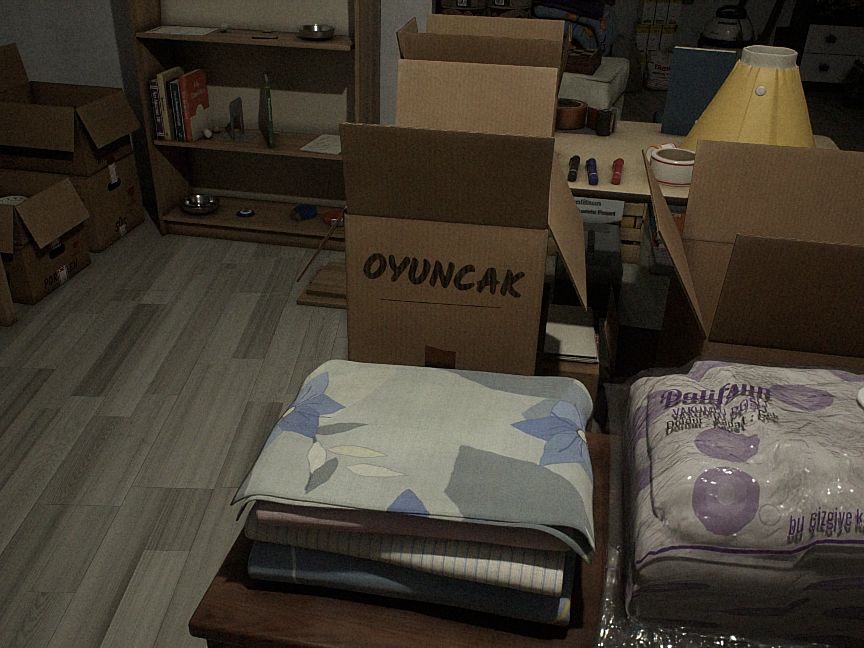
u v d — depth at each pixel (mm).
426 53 1490
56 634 1492
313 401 1031
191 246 3052
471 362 1266
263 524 885
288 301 2679
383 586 893
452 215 1150
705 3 5667
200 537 1719
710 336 1156
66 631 1498
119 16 3061
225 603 905
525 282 1187
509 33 1674
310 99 3035
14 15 3046
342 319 2580
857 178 1413
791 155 1416
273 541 905
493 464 921
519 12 3868
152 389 2204
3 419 2068
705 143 1433
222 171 3247
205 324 2529
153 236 3127
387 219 1171
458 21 1683
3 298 2442
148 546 1692
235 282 2793
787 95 1574
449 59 1490
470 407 1026
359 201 1157
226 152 3204
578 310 1989
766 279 1083
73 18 3100
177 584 1604
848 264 1047
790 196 1440
